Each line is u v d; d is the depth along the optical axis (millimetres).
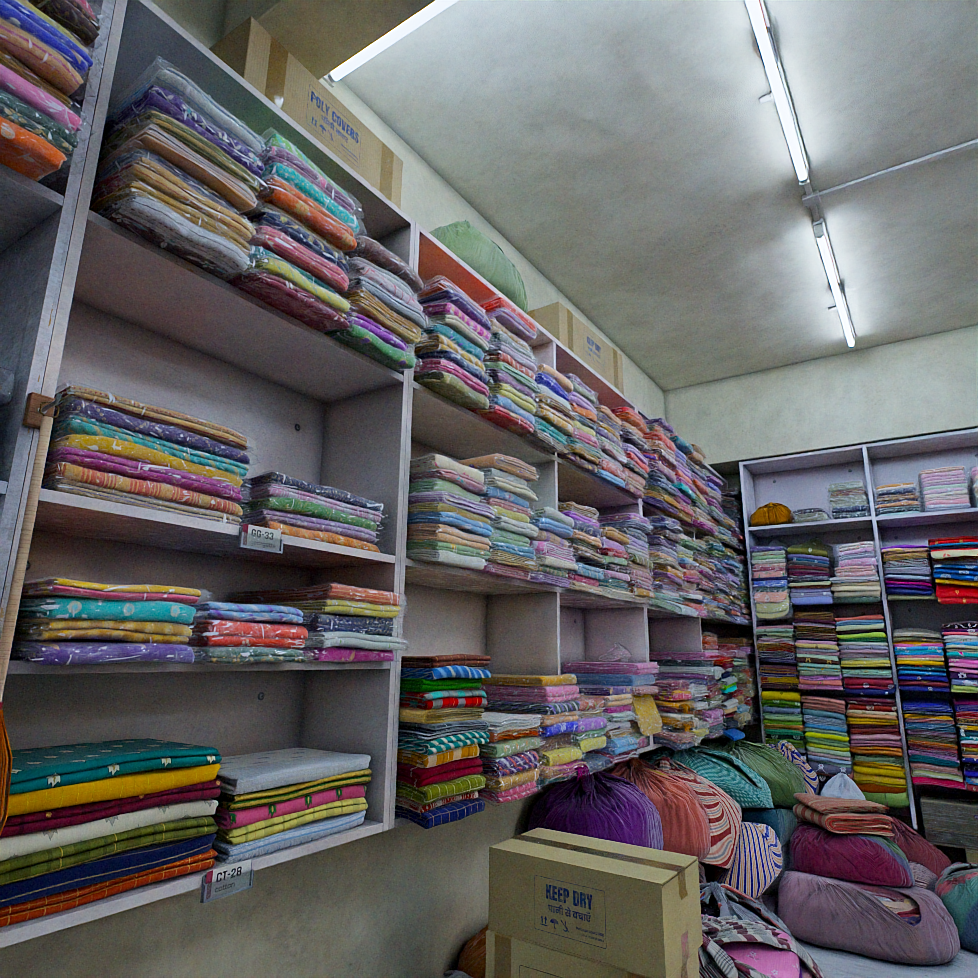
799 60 2008
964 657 3296
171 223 1087
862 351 3873
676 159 2414
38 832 926
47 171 979
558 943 1539
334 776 1358
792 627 3763
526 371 2069
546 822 2310
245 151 1248
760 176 2494
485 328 1933
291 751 1505
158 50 1296
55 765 950
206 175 1172
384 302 1543
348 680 1585
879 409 3758
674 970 1432
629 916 1460
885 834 2872
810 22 1887
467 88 2124
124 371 1385
